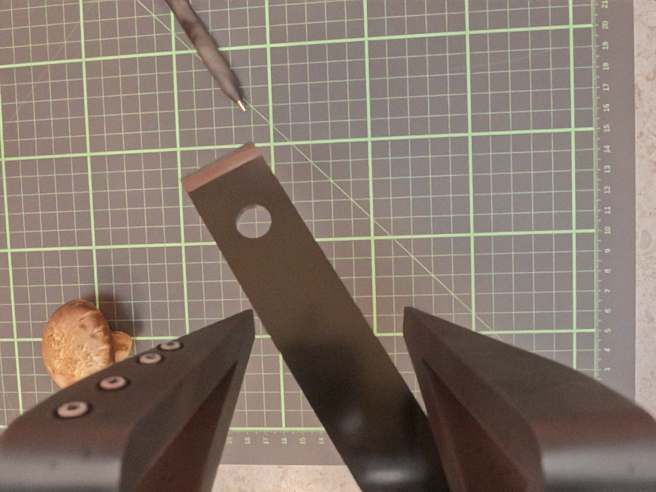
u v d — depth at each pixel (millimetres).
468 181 240
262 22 244
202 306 255
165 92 250
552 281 239
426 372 124
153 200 254
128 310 258
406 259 244
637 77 233
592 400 76
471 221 241
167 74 249
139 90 251
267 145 247
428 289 244
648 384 241
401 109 240
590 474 68
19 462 68
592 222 236
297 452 255
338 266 248
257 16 244
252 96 246
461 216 241
